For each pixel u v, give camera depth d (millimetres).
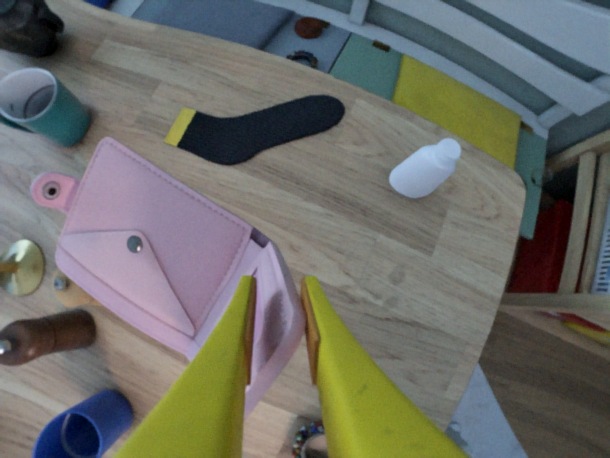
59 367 347
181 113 416
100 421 275
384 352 387
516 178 443
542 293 764
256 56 444
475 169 438
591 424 1099
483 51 665
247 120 420
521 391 1104
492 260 417
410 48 807
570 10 486
